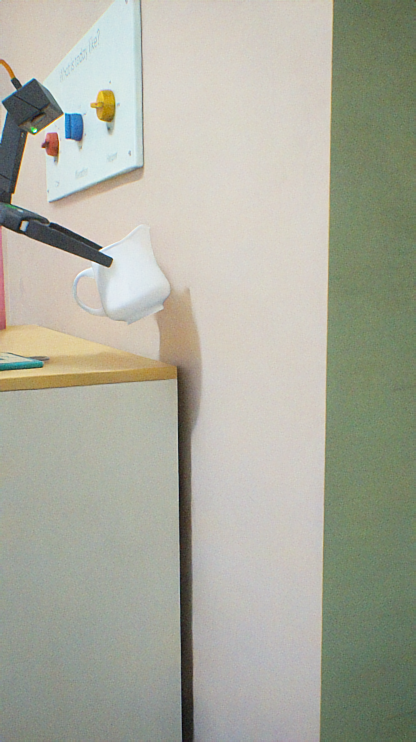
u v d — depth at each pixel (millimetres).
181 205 874
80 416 829
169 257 920
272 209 679
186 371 894
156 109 926
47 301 1575
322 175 602
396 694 701
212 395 829
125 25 970
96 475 847
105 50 1054
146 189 978
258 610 761
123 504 866
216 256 795
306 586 669
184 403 907
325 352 615
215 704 882
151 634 905
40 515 824
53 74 1340
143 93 964
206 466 858
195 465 888
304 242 633
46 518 827
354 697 678
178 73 856
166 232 923
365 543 660
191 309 867
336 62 582
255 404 736
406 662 701
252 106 701
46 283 1572
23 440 804
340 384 625
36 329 1478
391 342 643
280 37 647
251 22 692
